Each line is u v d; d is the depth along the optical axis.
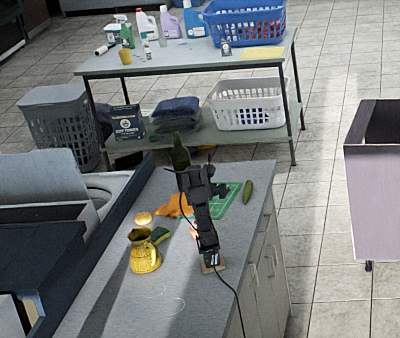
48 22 9.117
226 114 5.324
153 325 2.460
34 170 2.936
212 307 2.521
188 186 2.504
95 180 3.457
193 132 5.428
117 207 3.045
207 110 5.784
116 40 5.516
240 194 3.213
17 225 2.722
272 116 5.560
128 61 5.069
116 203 3.060
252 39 5.344
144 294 2.618
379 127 4.355
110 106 6.004
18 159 2.905
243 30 5.156
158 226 2.976
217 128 5.457
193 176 2.543
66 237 2.618
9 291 2.356
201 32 5.480
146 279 2.699
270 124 5.349
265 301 3.208
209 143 5.264
